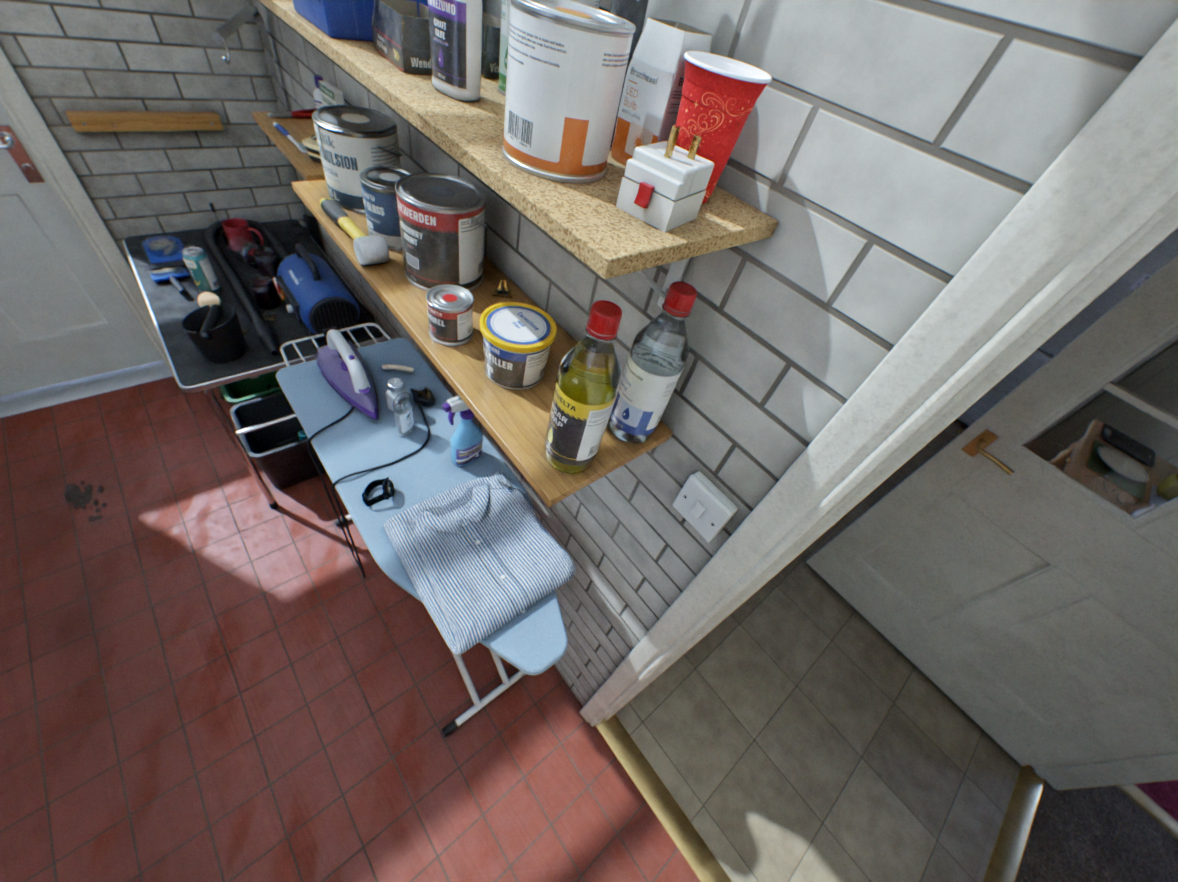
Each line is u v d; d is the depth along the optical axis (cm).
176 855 123.8
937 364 41.2
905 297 42.6
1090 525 138.0
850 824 158.5
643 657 108.9
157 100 154.8
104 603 158.6
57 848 120.6
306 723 147.8
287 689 152.7
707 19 46.7
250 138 176.2
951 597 179.1
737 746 167.6
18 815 123.0
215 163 174.7
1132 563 134.0
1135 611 137.5
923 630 192.0
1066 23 30.0
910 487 174.1
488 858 135.3
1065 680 159.7
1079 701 158.8
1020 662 168.7
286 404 203.5
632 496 89.9
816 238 46.6
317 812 134.7
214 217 185.4
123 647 151.5
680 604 87.7
